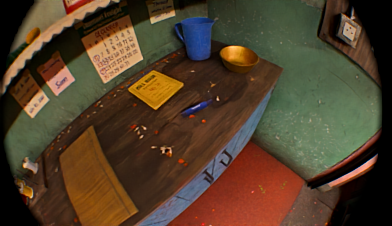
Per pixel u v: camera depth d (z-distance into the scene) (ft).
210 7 2.086
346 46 0.801
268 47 1.853
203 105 1.347
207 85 1.597
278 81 2.092
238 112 1.320
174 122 1.320
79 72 1.295
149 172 1.026
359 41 0.579
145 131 1.283
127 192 0.918
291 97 2.047
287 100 2.151
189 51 1.872
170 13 1.746
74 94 1.367
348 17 0.546
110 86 1.744
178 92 1.568
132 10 1.351
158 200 0.878
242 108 1.345
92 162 1.075
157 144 1.188
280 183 2.894
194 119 1.320
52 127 1.245
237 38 2.180
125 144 1.208
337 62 1.057
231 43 2.349
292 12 1.189
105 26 1.236
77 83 1.339
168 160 1.088
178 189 0.933
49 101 1.101
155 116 1.380
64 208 0.737
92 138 1.253
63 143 1.247
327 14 0.788
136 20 1.479
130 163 1.082
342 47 0.863
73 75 1.248
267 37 1.752
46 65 0.896
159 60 2.074
